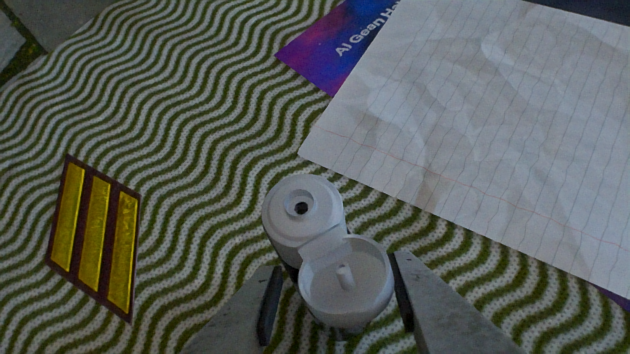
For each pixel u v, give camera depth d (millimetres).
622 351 165
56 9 283
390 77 243
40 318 202
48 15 281
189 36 283
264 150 231
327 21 272
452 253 192
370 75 246
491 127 219
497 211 197
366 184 213
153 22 294
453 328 84
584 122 214
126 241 214
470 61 241
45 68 286
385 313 183
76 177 237
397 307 184
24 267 216
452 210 201
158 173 233
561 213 193
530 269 184
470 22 256
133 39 289
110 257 212
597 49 234
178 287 200
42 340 196
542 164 206
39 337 197
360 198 211
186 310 195
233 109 248
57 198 233
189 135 243
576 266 181
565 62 233
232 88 256
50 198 234
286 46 266
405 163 216
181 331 190
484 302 180
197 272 203
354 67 250
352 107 236
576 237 187
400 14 266
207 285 199
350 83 245
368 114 233
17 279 213
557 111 219
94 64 282
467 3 263
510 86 230
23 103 273
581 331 170
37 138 257
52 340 196
